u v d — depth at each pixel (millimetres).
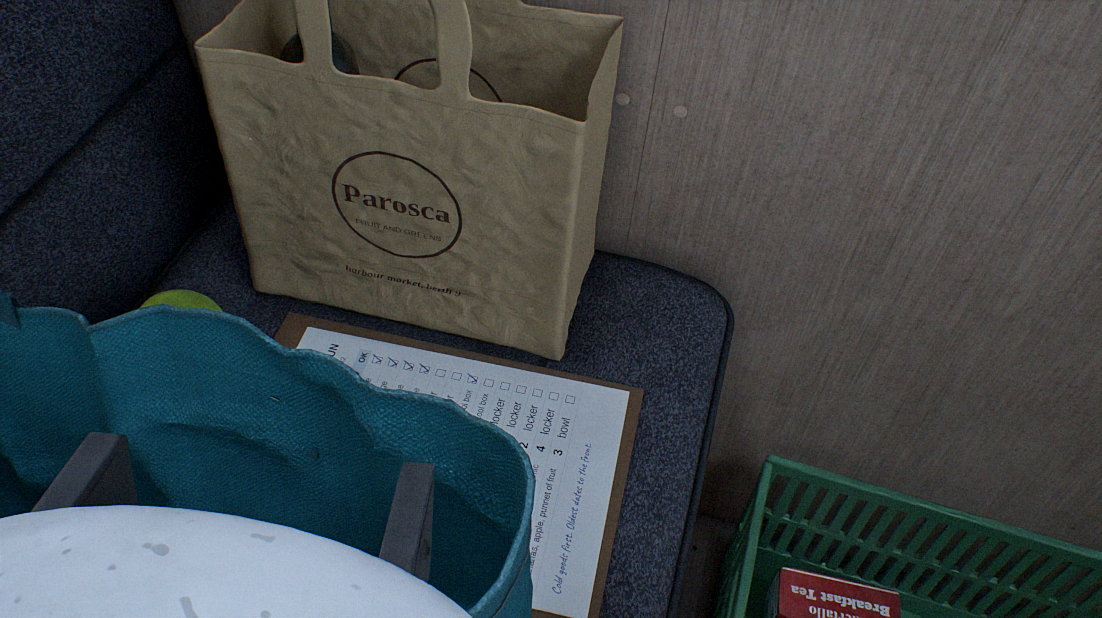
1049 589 1009
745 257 872
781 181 798
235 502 473
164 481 456
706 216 850
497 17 728
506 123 638
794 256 854
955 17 654
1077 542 1036
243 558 84
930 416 957
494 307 785
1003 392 903
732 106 758
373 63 792
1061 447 935
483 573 436
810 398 990
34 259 720
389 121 663
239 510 475
